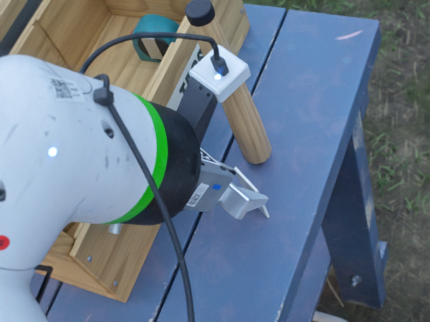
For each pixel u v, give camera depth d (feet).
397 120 5.491
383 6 6.163
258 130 2.376
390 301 4.729
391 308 4.700
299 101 2.673
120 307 2.411
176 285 2.399
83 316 2.430
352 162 3.046
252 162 2.522
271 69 2.795
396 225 5.020
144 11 3.047
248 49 2.885
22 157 1.297
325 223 3.747
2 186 1.323
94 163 1.405
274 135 2.621
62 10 2.835
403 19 6.022
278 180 2.513
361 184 3.204
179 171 1.686
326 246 4.309
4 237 1.354
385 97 5.638
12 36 3.631
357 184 3.210
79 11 2.942
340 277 4.420
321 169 2.488
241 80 1.815
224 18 2.699
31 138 1.290
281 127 2.632
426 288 4.703
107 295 2.412
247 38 2.920
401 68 5.748
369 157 5.375
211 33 1.960
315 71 2.730
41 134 1.296
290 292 2.312
